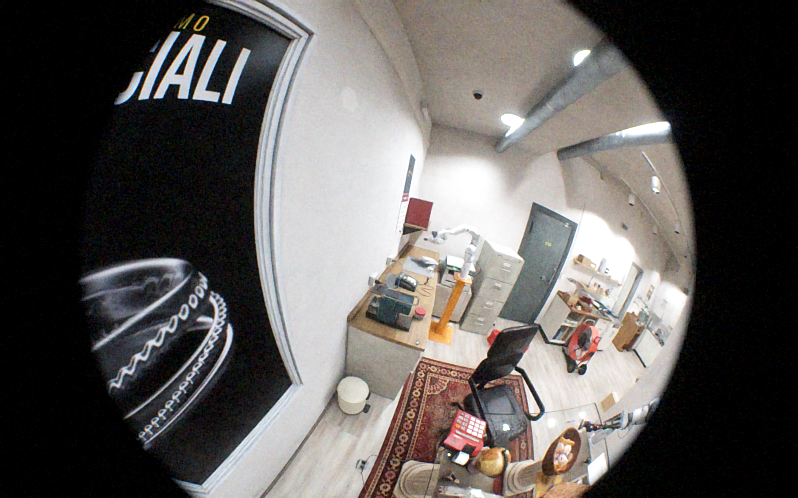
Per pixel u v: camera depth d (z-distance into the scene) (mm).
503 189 2225
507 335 903
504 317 2803
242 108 190
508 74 643
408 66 791
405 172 1554
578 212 1792
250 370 366
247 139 239
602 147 682
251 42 97
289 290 530
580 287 2066
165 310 135
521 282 2520
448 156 2346
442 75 981
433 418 1176
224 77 112
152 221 103
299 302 598
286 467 490
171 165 111
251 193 303
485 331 2337
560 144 1162
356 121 587
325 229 651
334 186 620
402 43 577
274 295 427
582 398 854
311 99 345
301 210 494
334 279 832
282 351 502
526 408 1103
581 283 1970
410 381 1582
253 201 315
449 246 2775
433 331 2366
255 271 370
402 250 2483
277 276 414
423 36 546
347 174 675
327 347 931
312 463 618
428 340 2205
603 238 1633
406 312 1098
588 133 631
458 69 830
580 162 1504
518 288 2565
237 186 263
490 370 984
